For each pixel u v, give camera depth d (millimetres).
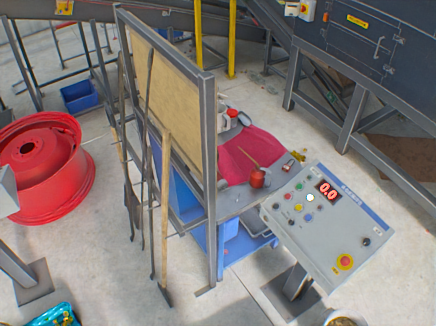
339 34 2354
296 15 2561
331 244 1221
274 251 2254
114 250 2260
